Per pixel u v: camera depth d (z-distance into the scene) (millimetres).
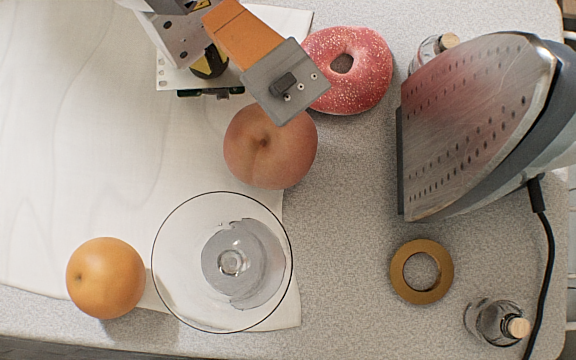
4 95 566
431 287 528
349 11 574
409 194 482
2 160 557
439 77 414
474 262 539
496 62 322
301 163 487
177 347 532
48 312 537
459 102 377
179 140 557
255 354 530
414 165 470
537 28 570
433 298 524
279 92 305
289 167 483
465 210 457
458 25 571
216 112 561
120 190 551
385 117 558
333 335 531
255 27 332
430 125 433
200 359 1194
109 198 550
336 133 557
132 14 575
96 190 552
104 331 534
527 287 534
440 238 542
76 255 486
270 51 322
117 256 485
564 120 297
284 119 323
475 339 529
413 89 474
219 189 550
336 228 545
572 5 1024
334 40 542
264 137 488
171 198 550
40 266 542
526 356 513
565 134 314
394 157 553
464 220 544
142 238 545
